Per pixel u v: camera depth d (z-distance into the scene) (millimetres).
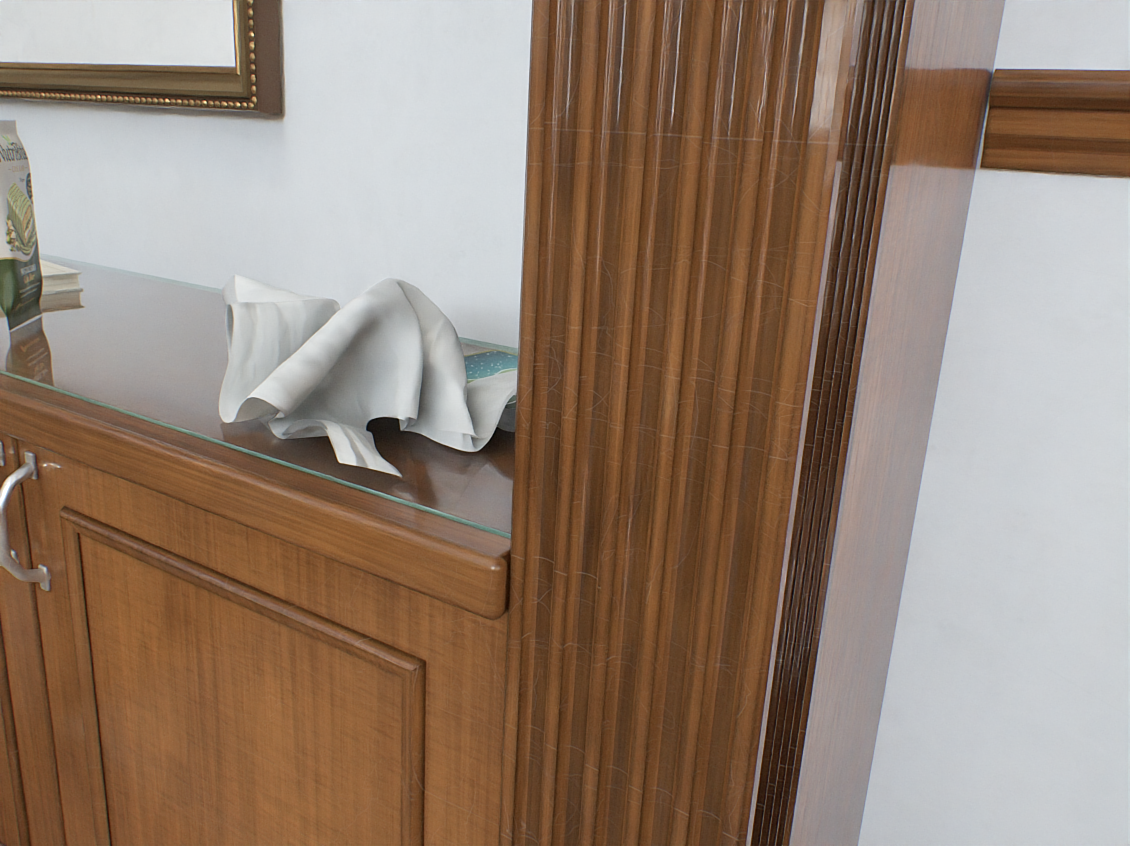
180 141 1092
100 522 691
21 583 780
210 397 715
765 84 352
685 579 427
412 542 487
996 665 718
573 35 398
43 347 833
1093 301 630
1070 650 686
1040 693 705
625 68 388
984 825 751
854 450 480
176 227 1131
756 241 370
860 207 401
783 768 482
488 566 463
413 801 560
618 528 433
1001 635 711
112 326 922
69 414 646
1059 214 630
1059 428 658
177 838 733
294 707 613
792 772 499
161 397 709
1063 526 671
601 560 441
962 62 529
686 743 438
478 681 517
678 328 393
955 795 758
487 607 468
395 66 901
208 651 653
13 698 836
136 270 1192
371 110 929
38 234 1294
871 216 415
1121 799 690
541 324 435
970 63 551
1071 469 660
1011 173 640
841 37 334
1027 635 700
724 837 438
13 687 831
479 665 514
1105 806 697
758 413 390
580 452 439
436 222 916
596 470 440
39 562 756
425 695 542
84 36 1106
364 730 580
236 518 563
